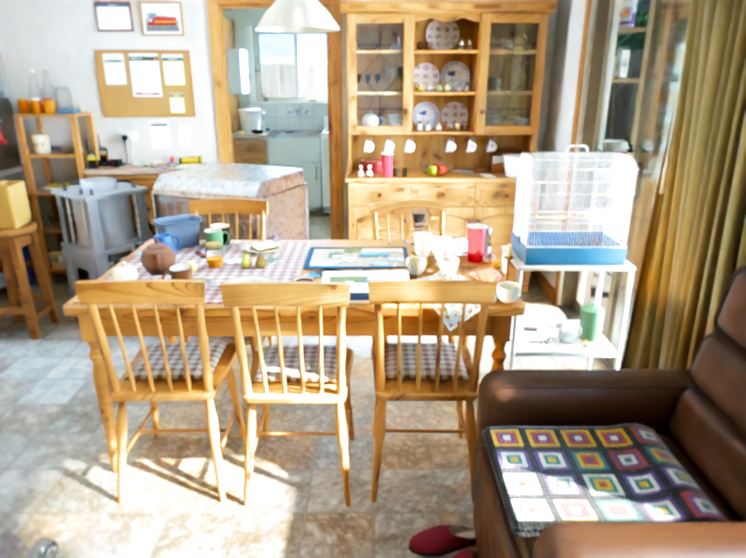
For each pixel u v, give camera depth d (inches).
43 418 110.97
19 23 166.14
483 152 176.75
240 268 101.05
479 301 77.38
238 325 79.20
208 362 83.33
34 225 141.40
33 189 169.43
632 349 107.52
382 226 166.78
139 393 84.89
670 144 93.26
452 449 101.93
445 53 160.20
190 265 97.79
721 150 79.32
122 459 87.79
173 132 176.07
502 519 63.89
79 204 145.77
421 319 79.33
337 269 100.66
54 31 166.83
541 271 180.41
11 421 110.02
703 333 85.89
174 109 173.41
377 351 82.12
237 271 99.53
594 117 146.44
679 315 90.84
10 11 165.12
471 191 163.67
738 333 64.89
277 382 87.26
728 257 78.66
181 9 164.37
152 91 171.73
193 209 125.44
